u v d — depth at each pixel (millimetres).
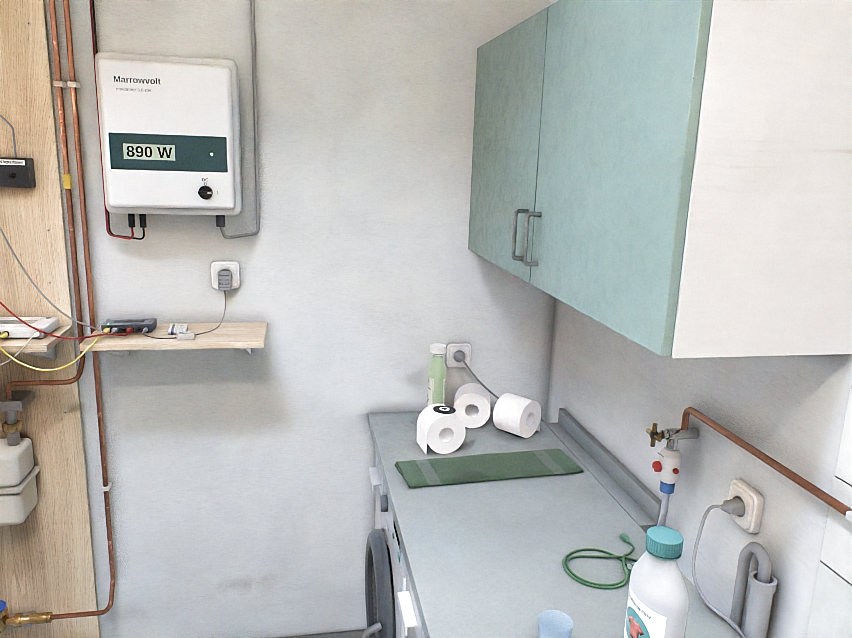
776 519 1253
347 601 2431
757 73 938
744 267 1002
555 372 2323
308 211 2097
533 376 2367
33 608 2202
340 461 2304
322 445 2279
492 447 2039
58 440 2096
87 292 1999
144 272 2048
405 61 2051
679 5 954
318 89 2023
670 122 980
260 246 2094
